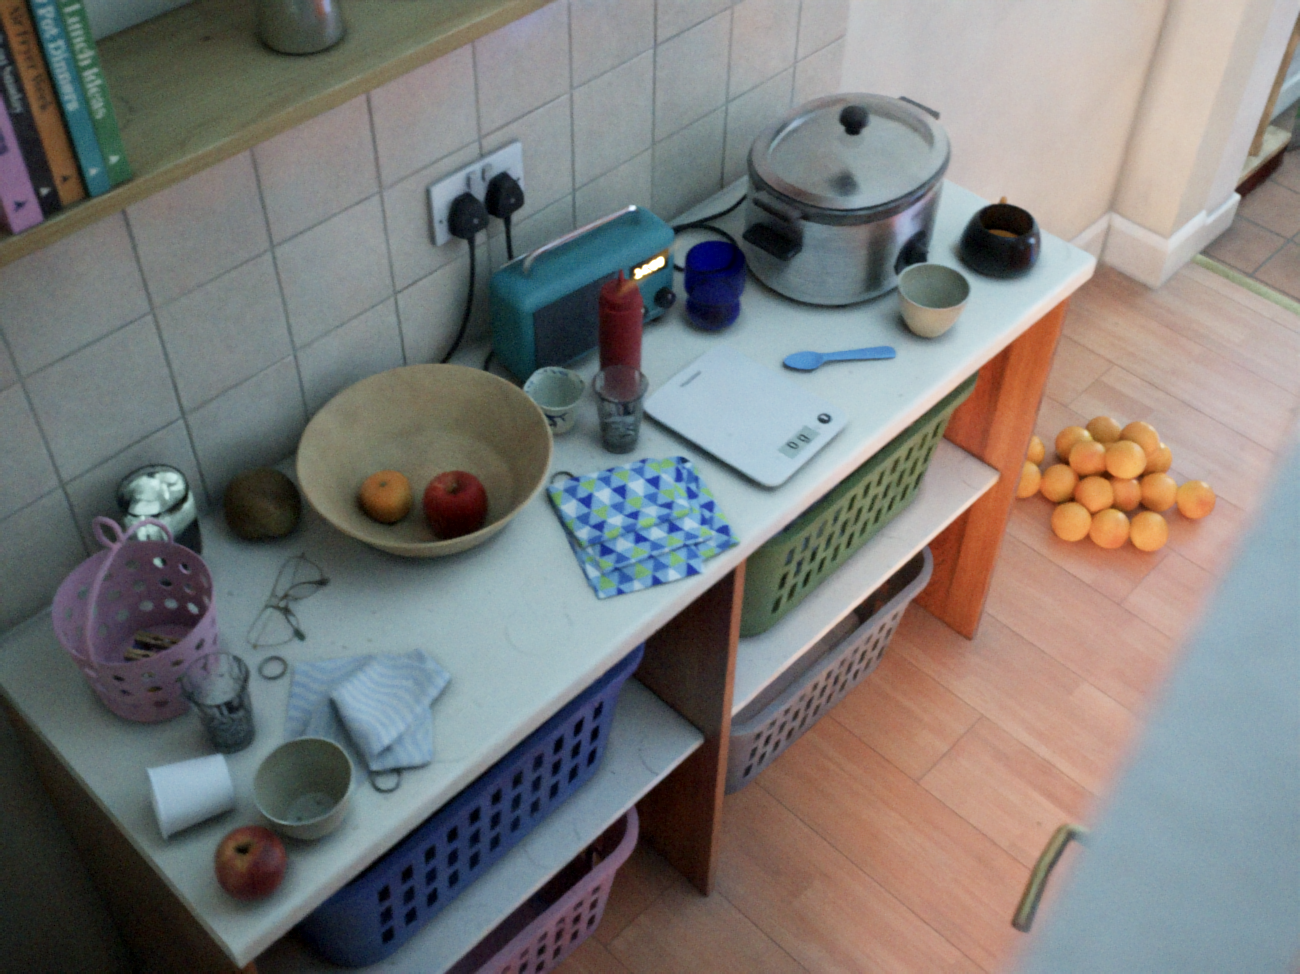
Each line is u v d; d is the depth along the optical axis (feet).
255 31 4.516
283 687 5.276
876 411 6.311
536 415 5.825
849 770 8.565
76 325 4.924
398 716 5.129
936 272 6.667
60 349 4.928
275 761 4.852
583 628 5.482
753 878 8.081
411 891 6.406
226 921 4.658
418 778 5.028
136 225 4.892
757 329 6.665
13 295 4.686
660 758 6.907
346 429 5.879
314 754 4.904
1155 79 10.748
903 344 6.612
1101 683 9.022
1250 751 0.858
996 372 7.849
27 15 3.542
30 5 3.522
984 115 9.141
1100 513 9.698
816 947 7.812
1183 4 10.291
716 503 5.905
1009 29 8.790
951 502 8.063
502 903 6.389
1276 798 0.837
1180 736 0.865
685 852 7.894
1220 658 0.904
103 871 6.036
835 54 7.483
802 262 6.568
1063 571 9.632
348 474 5.848
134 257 4.955
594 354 6.529
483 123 5.857
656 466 5.964
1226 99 10.683
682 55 6.566
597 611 5.538
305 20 4.348
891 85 8.110
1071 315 11.417
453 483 5.673
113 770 5.028
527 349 6.158
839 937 7.853
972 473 8.217
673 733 7.003
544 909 7.875
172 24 4.535
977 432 8.194
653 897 7.992
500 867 6.506
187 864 4.792
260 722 5.172
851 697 8.918
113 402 5.212
